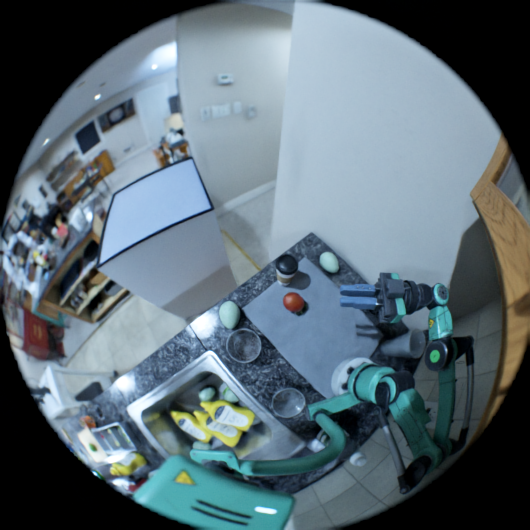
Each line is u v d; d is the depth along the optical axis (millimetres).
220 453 99
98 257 439
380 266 491
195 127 908
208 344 434
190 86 576
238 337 451
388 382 212
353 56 106
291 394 377
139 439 216
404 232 353
